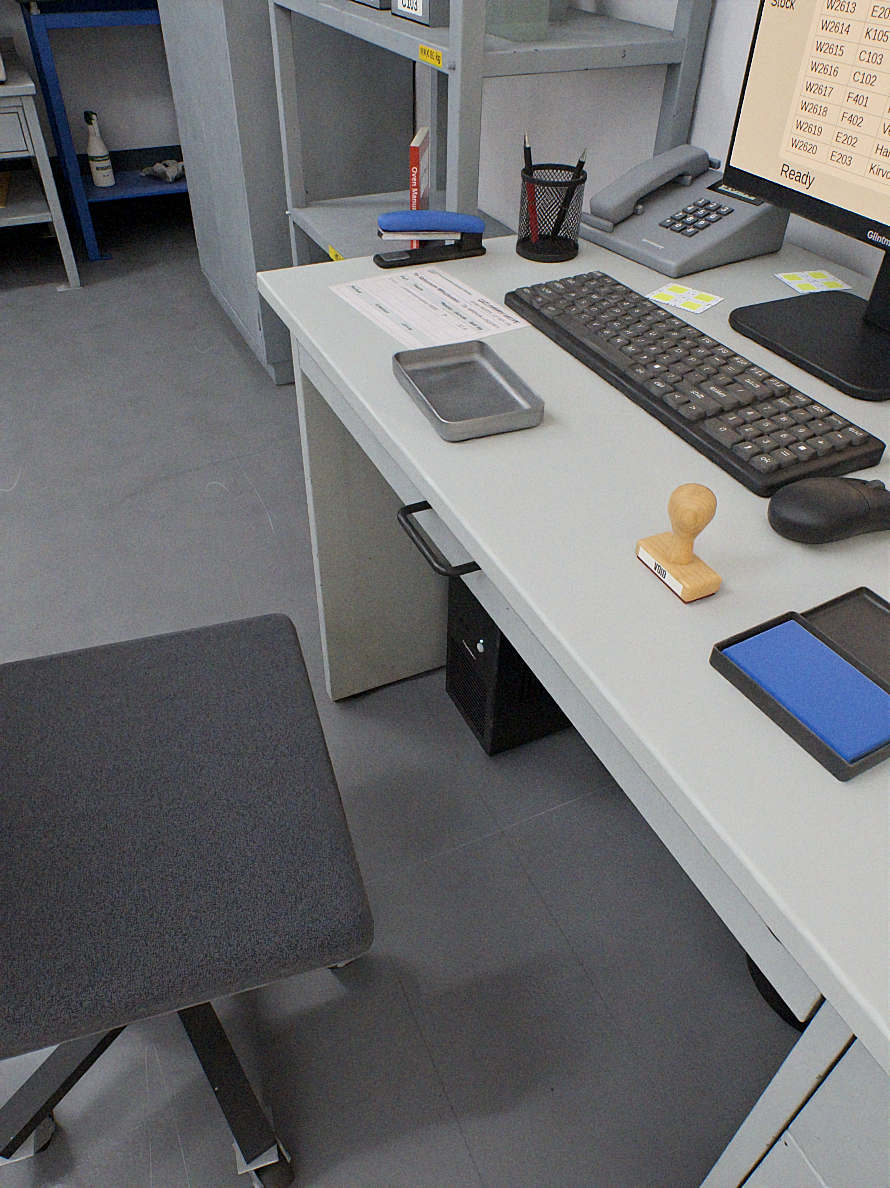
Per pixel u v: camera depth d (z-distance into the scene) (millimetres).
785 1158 541
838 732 491
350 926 733
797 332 913
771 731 509
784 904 425
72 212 3356
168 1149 1003
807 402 771
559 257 1097
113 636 1661
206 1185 977
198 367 2541
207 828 802
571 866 1294
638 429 780
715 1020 1124
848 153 859
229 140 2123
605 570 623
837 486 643
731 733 508
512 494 697
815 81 871
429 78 2065
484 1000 1140
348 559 1342
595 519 672
